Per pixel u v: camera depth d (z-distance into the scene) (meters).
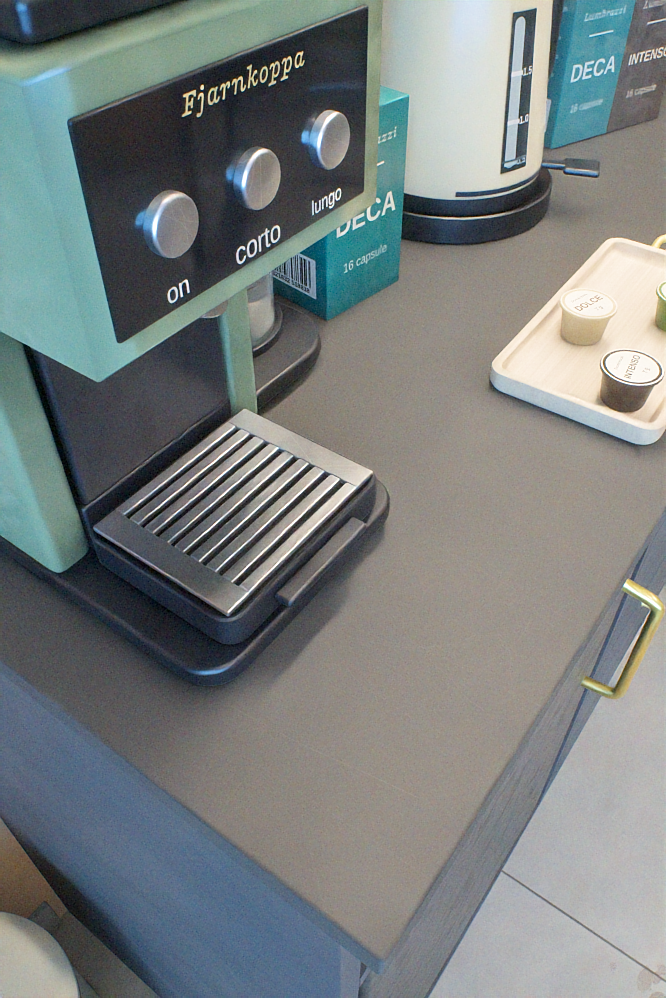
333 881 0.304
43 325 0.242
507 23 0.559
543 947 1.102
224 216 0.255
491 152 0.614
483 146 0.609
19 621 0.389
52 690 0.362
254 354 0.505
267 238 0.277
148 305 0.244
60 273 0.219
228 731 0.348
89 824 0.531
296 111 0.261
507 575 0.409
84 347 0.235
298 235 0.294
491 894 1.151
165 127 0.220
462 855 0.583
